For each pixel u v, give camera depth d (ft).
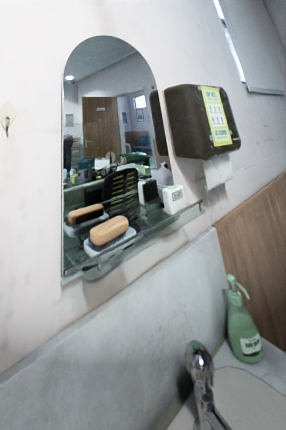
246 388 1.343
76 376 1.093
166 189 1.737
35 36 1.765
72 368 1.096
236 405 1.264
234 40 4.665
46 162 1.462
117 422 1.121
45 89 1.651
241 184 2.866
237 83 4.069
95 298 1.340
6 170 1.304
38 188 1.374
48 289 1.214
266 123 4.257
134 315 1.380
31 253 1.228
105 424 1.088
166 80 2.675
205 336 1.638
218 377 1.419
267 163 3.607
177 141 2.207
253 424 1.173
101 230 1.262
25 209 1.290
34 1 1.885
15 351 1.041
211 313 1.750
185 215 2.059
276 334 2.196
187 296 1.671
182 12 3.695
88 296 1.321
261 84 4.715
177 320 1.547
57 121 1.617
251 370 1.482
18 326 1.081
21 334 1.077
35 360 1.027
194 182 2.310
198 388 1.205
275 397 1.282
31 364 1.011
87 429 1.040
